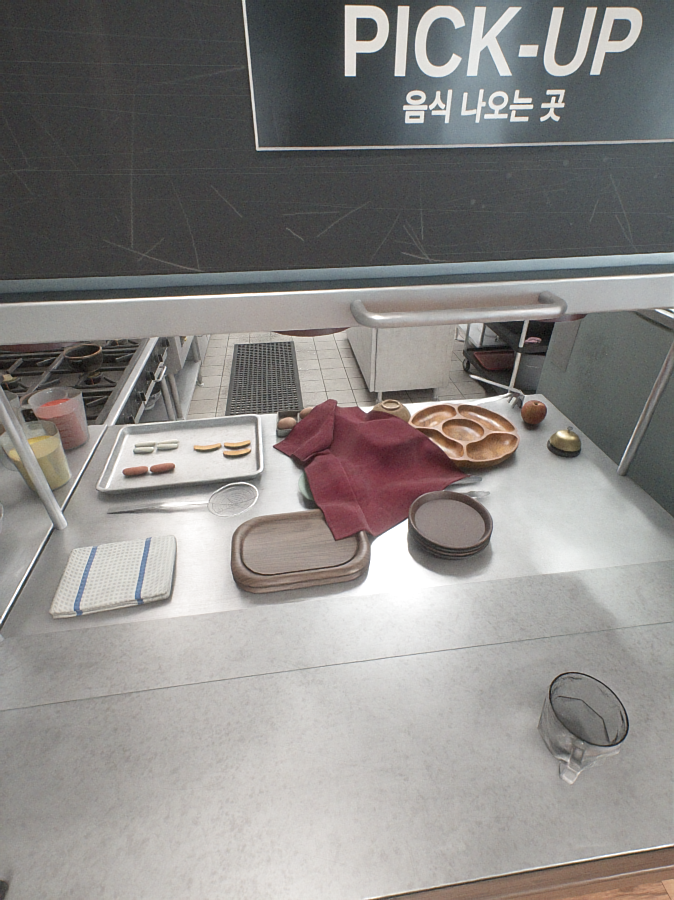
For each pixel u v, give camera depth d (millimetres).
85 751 613
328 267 301
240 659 714
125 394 1742
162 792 574
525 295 336
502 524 1023
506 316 306
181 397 2992
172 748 614
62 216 266
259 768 594
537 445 1276
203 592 879
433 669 699
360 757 603
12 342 308
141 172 259
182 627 761
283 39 234
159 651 726
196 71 238
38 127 242
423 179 279
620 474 1162
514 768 592
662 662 707
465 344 3641
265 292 312
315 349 4139
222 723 639
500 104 261
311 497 1075
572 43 250
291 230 285
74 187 259
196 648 730
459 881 506
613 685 679
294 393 3447
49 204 262
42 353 2035
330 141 260
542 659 712
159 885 505
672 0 246
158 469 1172
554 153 281
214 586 890
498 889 500
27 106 237
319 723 637
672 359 983
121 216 269
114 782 584
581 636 743
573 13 243
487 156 277
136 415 1860
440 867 515
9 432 874
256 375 3689
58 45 226
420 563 933
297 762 599
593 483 1139
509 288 331
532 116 266
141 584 870
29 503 1095
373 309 327
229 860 521
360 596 808
